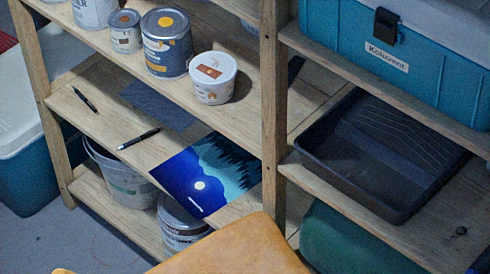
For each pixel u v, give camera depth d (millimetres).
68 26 2184
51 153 2747
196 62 1985
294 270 1895
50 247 2834
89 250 2824
